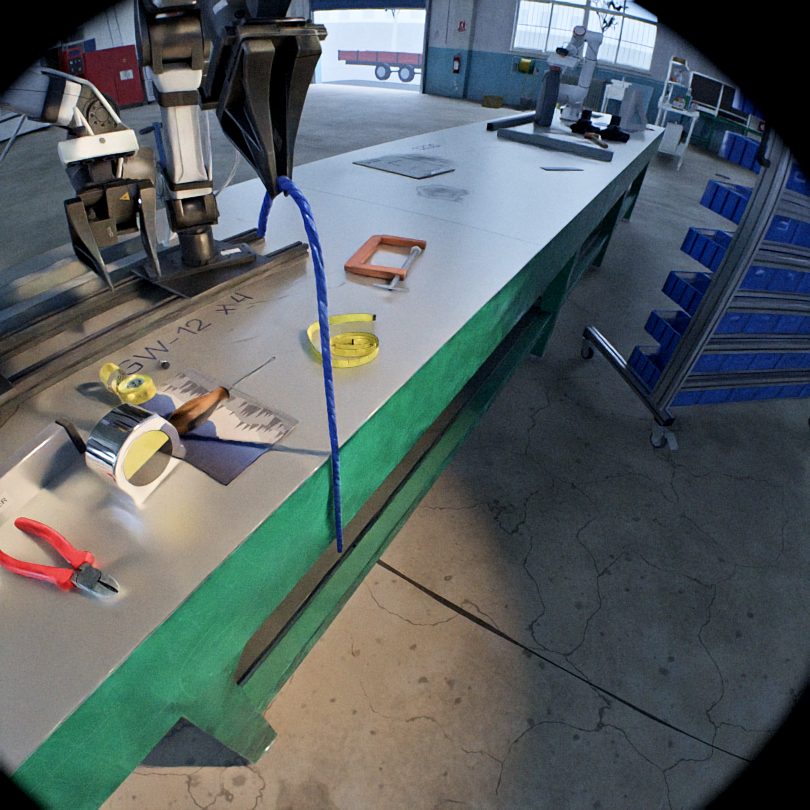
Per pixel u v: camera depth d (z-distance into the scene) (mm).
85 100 479
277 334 703
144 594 387
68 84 452
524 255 975
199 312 747
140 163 587
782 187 1008
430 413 811
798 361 1553
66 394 584
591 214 1506
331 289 820
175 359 647
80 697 319
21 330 652
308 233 348
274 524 480
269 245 966
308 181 1359
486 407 1449
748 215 1139
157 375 618
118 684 355
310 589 935
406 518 1144
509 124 2423
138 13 430
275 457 513
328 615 917
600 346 1961
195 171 641
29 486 447
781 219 1094
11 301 737
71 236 521
